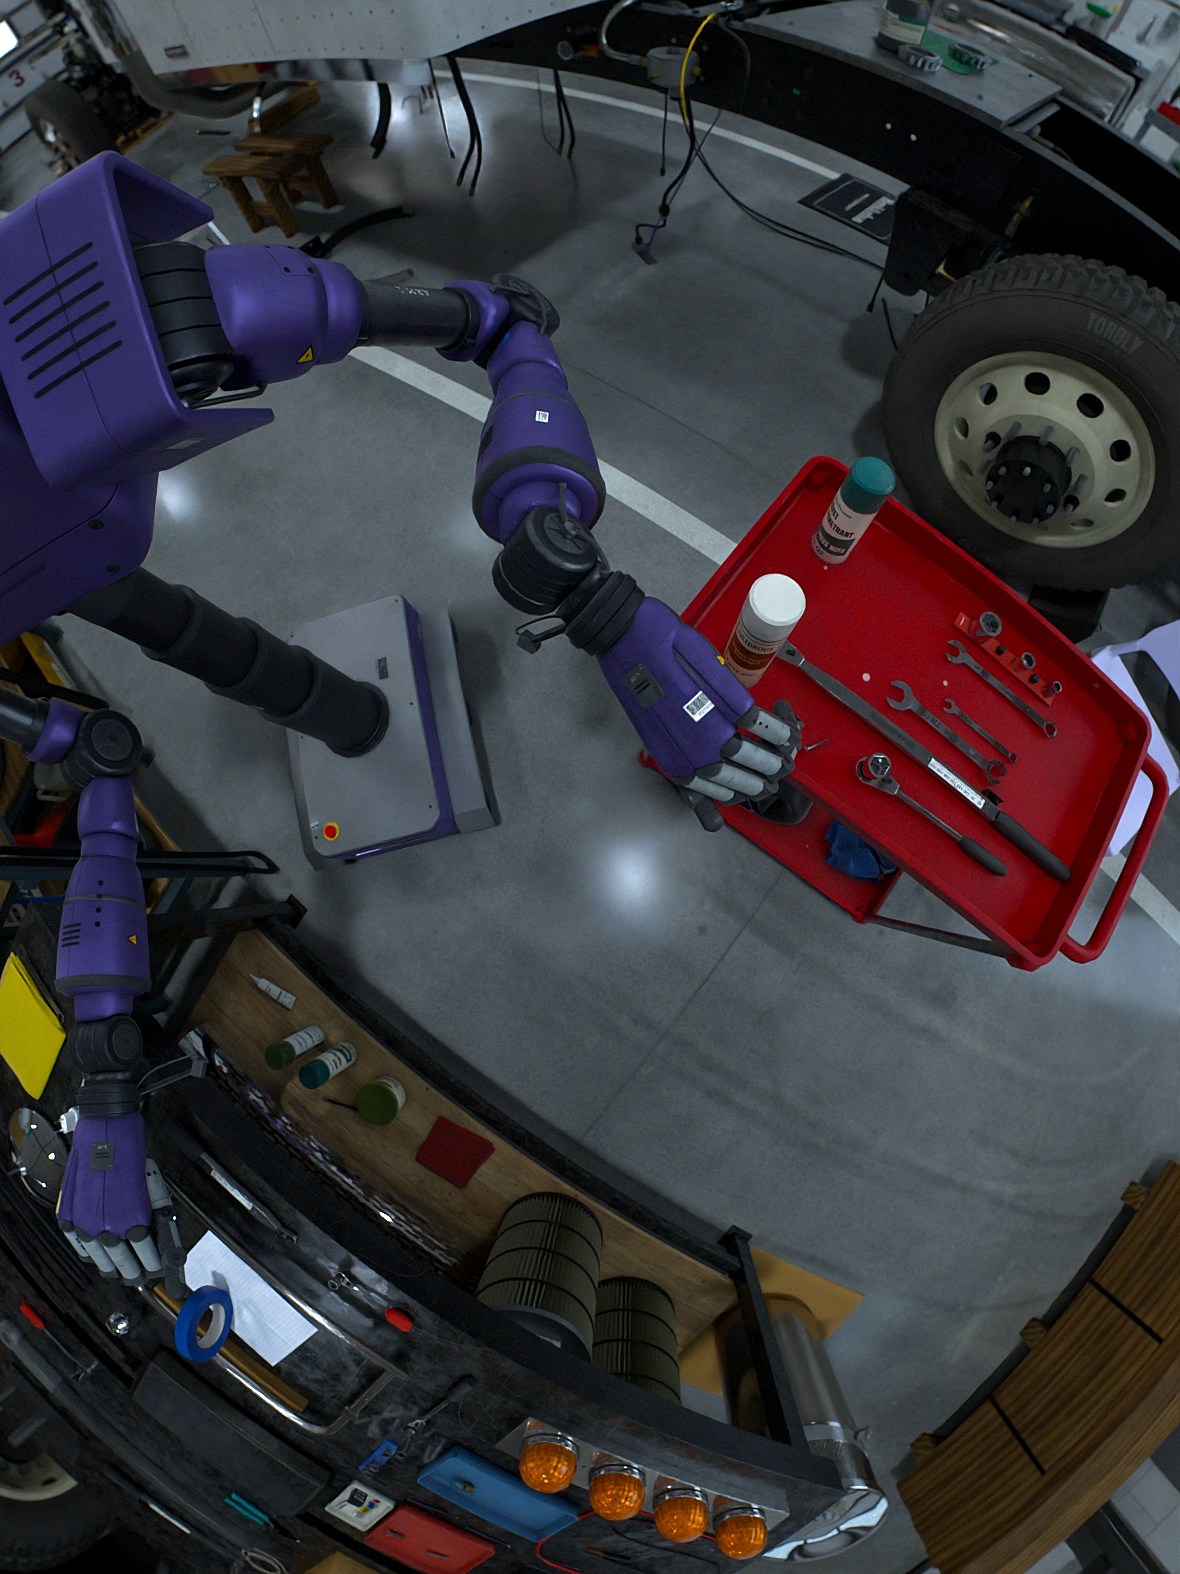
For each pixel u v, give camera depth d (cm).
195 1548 43.4
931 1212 146.1
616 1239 126.0
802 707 81.0
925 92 80.3
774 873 161.0
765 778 61.4
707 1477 55.9
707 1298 123.5
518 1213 120.3
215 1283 58.6
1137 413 95.0
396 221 201.1
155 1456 49.0
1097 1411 91.4
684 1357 136.6
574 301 191.3
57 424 23.4
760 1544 46.1
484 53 115.4
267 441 179.3
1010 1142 149.7
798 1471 58.0
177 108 110.0
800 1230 145.1
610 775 163.8
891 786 78.0
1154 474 103.9
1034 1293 140.2
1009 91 81.6
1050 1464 87.3
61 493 31.0
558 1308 87.7
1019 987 157.4
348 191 207.1
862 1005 156.0
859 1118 150.9
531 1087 150.4
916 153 97.3
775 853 141.7
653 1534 53.0
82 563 39.3
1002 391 115.9
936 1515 96.7
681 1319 122.3
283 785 160.7
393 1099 122.8
